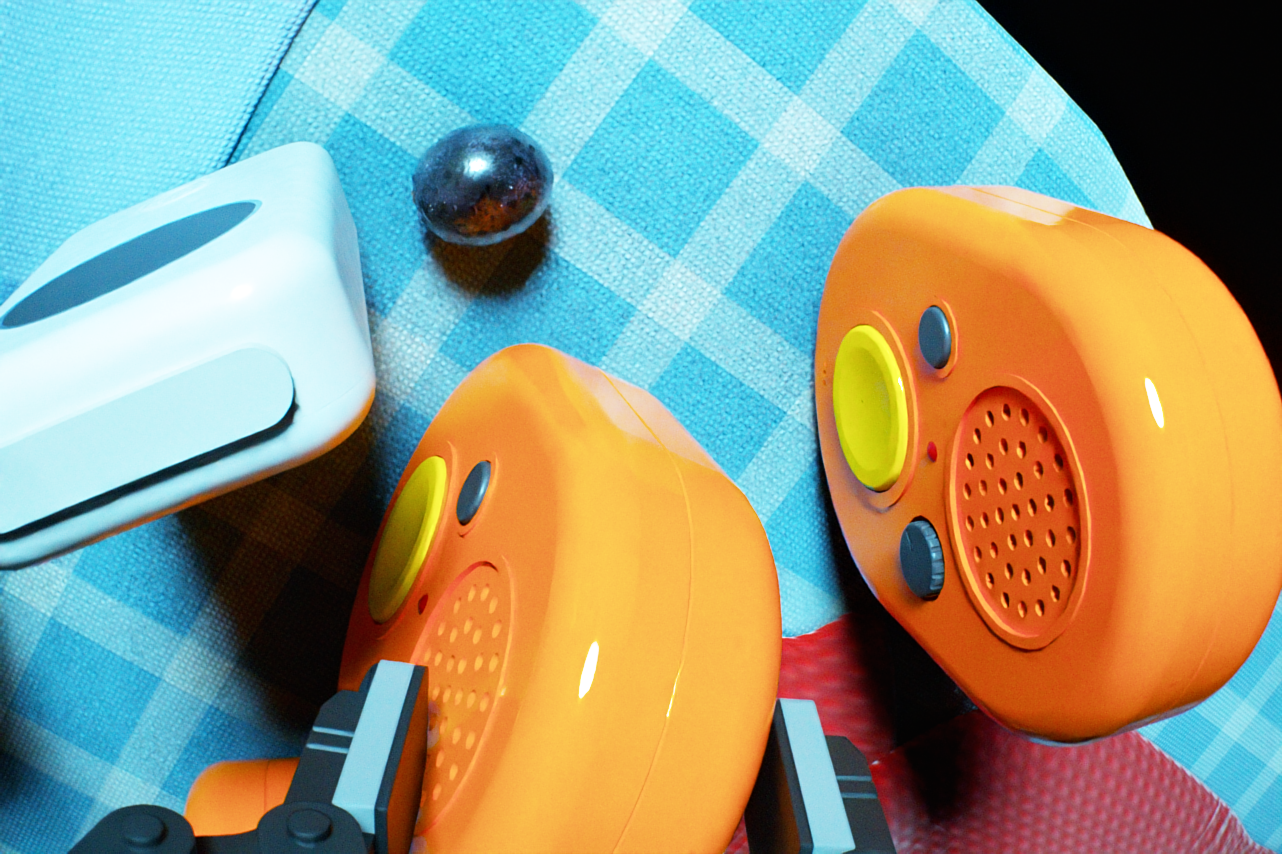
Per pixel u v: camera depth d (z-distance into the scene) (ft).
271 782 0.739
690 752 0.467
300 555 0.827
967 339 0.636
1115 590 0.518
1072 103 0.877
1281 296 4.695
